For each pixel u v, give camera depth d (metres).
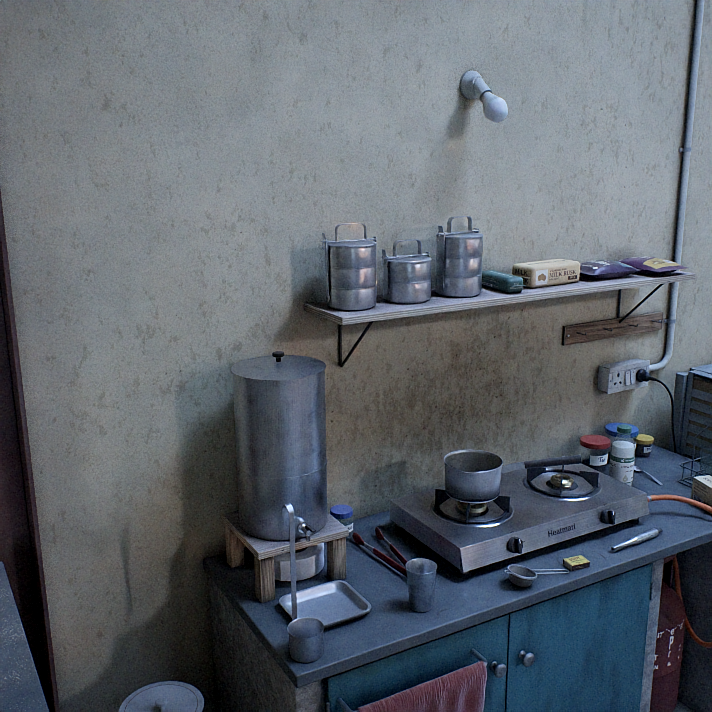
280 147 1.952
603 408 2.693
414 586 1.820
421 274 2.031
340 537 1.940
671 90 2.535
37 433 1.817
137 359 1.892
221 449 2.046
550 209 2.400
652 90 2.497
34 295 1.752
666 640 2.429
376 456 2.285
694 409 2.713
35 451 1.824
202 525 2.066
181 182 1.854
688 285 2.767
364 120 2.044
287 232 2.008
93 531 1.929
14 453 1.720
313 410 1.849
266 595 1.879
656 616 2.211
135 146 1.788
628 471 2.437
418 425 2.333
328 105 1.989
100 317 1.830
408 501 2.198
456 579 1.973
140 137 1.789
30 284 1.743
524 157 2.313
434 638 1.785
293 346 2.083
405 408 2.298
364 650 1.702
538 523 2.067
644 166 2.549
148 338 1.894
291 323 2.066
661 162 2.581
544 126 2.324
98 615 1.981
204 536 2.075
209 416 2.011
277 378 1.795
